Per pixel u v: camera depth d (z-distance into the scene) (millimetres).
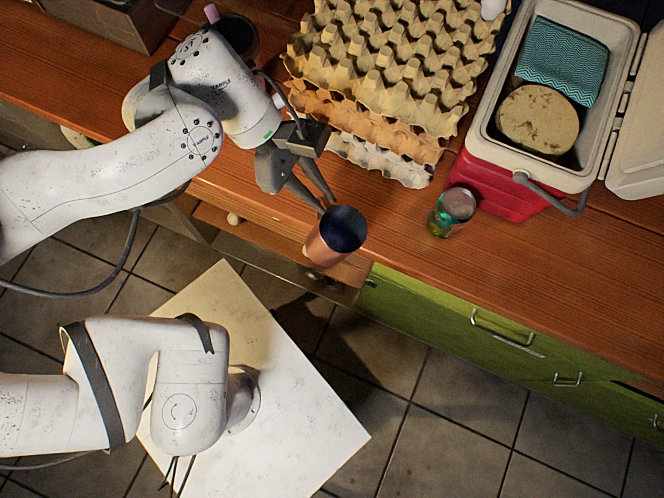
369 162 932
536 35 785
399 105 722
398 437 1673
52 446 498
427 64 755
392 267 906
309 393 883
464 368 1749
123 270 1823
